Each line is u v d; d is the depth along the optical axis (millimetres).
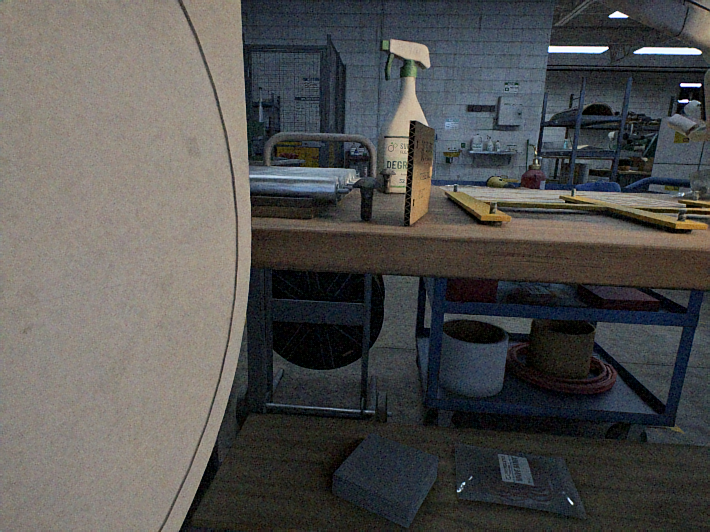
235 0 99
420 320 1996
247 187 112
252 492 968
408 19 7593
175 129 83
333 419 1243
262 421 1224
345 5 7623
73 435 67
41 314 60
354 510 928
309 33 7773
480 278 428
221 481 997
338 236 430
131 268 75
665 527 910
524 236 431
